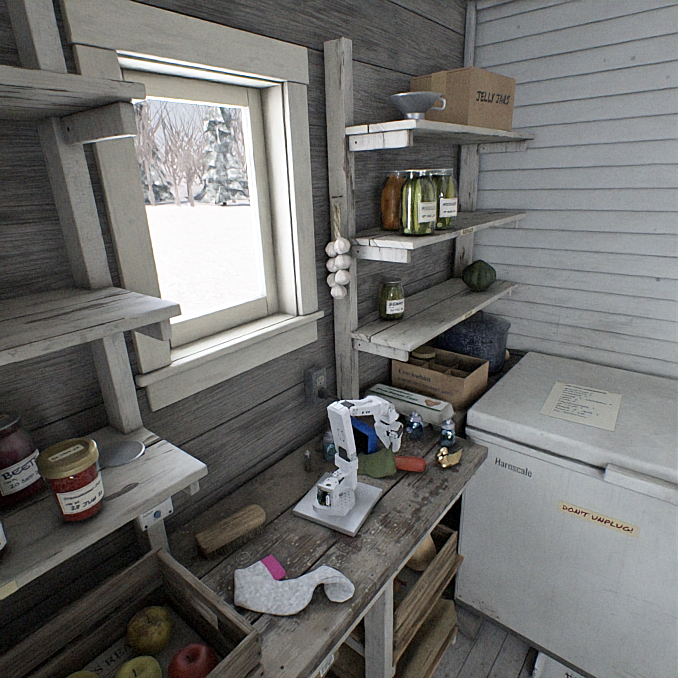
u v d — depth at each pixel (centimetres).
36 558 57.5
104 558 97.0
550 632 148.7
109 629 78.9
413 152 160.1
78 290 75.3
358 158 137.1
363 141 114.6
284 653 78.1
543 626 149.8
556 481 131.6
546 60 160.8
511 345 199.7
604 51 149.9
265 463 131.4
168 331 66.8
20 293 75.3
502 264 192.3
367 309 157.1
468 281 172.7
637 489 113.6
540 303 187.3
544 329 188.9
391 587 108.9
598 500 125.4
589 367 169.5
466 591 167.0
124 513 64.8
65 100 53.8
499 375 179.8
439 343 183.2
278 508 112.3
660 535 117.8
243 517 103.1
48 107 58.2
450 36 164.4
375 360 167.9
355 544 100.4
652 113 146.4
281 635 81.1
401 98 113.2
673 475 111.2
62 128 66.6
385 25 134.7
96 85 51.2
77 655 75.0
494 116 137.2
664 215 152.7
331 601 87.2
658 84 143.5
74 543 59.9
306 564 95.8
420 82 133.2
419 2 145.7
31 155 72.8
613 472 116.2
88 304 66.3
